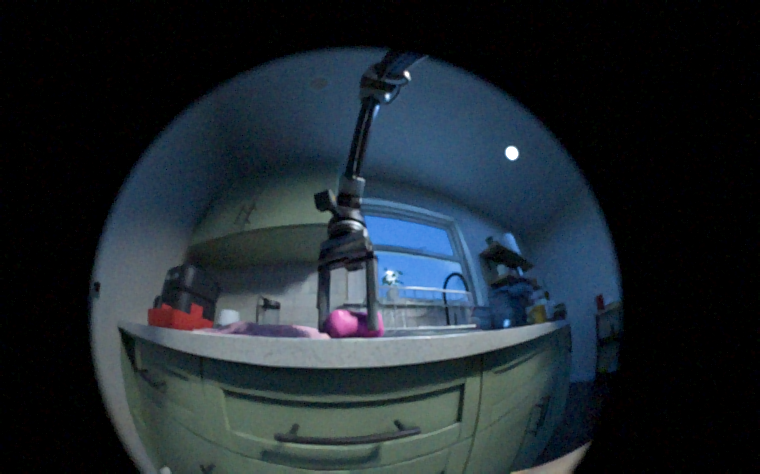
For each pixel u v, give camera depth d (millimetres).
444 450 160
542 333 210
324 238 654
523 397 192
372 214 1150
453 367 190
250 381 158
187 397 135
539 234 1026
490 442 164
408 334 276
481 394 186
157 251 291
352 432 166
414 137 641
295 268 837
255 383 159
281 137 590
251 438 138
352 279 858
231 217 535
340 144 766
